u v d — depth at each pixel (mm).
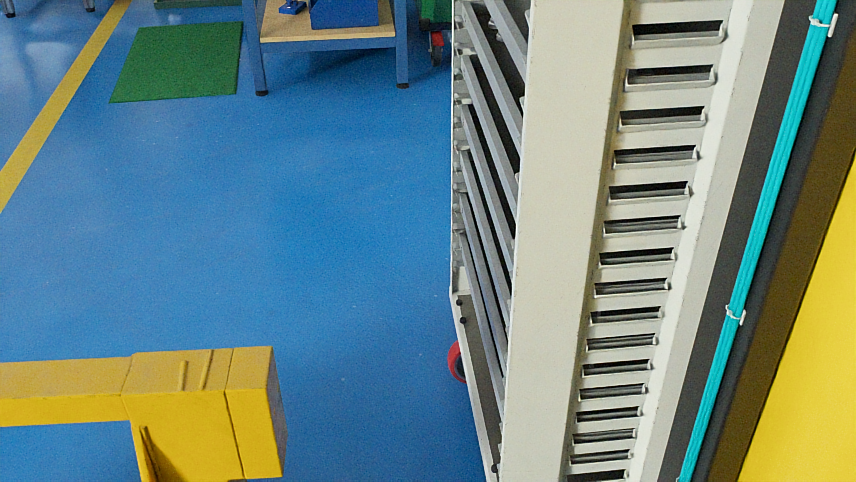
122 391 828
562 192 813
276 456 896
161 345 1749
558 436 1046
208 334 1777
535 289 887
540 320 917
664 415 1044
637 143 805
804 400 750
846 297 673
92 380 843
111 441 1527
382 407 1594
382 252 2030
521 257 858
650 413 1048
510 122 903
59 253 2037
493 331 1146
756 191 726
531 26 707
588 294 919
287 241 2073
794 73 650
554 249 856
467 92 1317
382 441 1522
